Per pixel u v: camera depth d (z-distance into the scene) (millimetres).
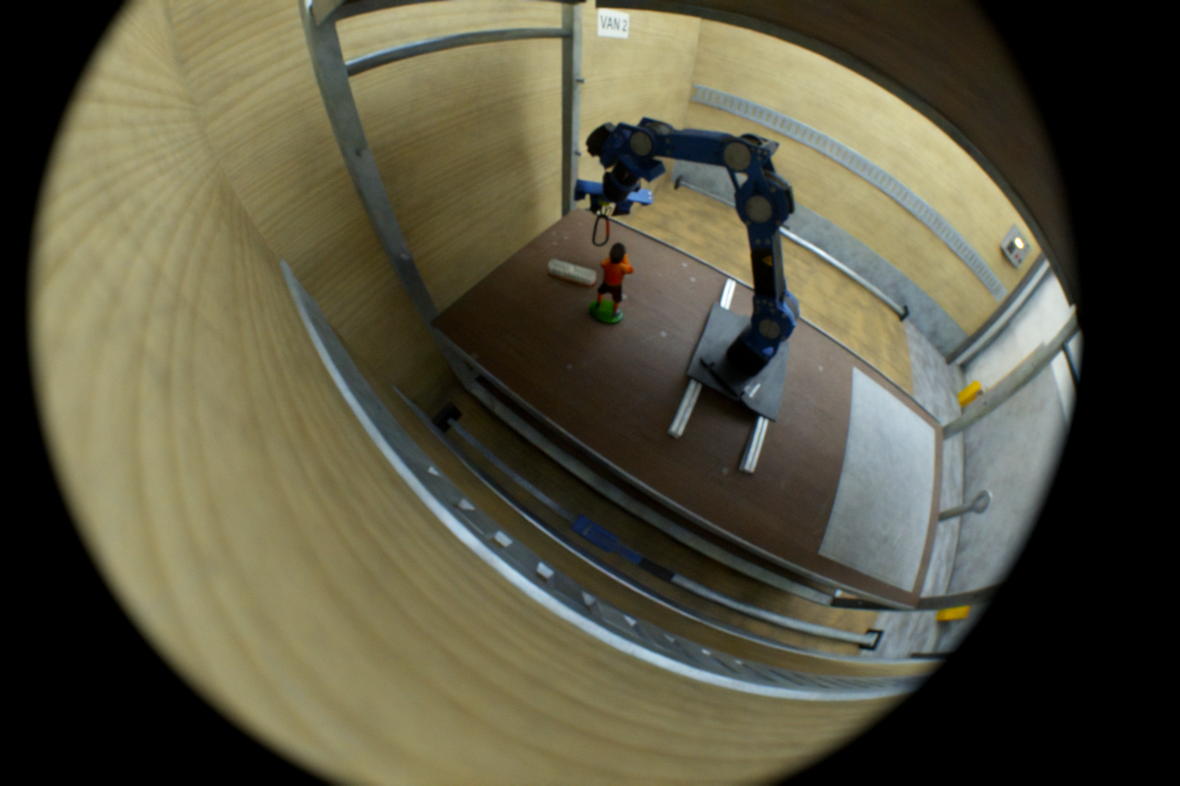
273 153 291
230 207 201
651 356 552
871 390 450
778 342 395
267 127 260
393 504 134
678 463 421
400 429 308
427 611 64
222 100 172
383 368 735
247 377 87
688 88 1510
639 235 786
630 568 677
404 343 766
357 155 315
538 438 785
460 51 448
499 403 851
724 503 369
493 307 632
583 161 1038
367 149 325
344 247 494
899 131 727
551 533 575
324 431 133
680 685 71
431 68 429
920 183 771
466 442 955
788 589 417
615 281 519
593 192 555
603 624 129
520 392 511
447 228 703
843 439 396
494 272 699
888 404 417
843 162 1131
